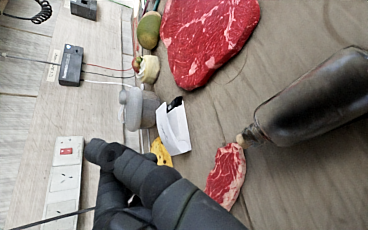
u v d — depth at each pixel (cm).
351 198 10.1
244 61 18.1
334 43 11.4
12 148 39.0
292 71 13.7
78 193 36.1
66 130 44.0
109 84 56.9
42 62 49.2
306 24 13.0
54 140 41.7
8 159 37.7
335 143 11.0
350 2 10.8
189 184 6.8
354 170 10.1
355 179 10.1
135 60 39.8
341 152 10.7
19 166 36.4
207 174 22.3
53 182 35.0
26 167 36.8
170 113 29.6
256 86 16.6
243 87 18.0
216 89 21.8
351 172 10.2
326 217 11.1
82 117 47.5
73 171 37.6
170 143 26.3
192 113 26.6
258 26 16.8
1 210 33.6
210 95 23.4
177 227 5.2
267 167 15.0
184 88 27.2
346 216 10.3
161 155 32.3
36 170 37.3
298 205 12.6
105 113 51.3
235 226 5.3
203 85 24.5
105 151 9.1
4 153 37.9
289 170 13.3
